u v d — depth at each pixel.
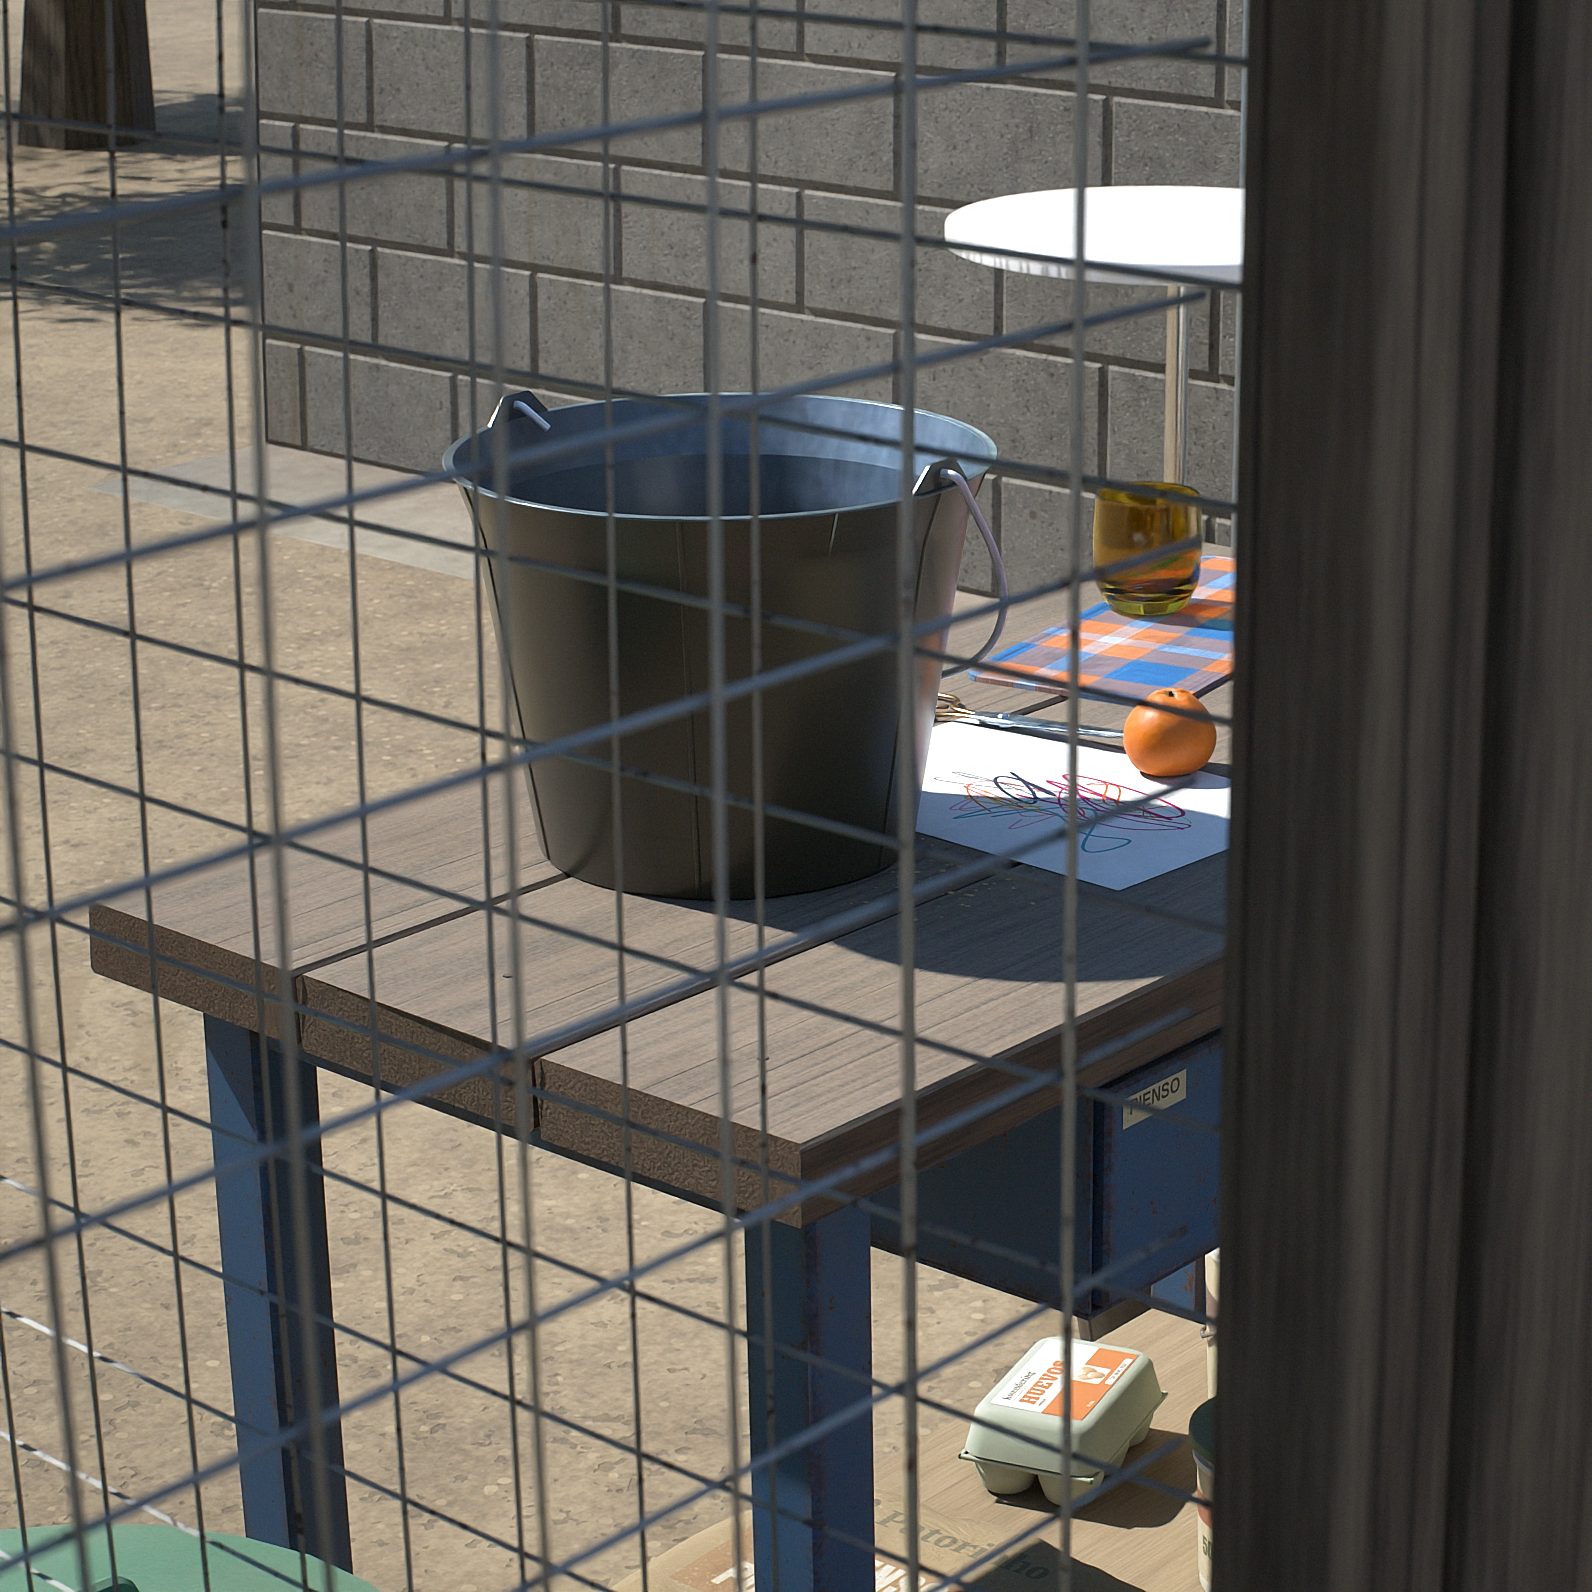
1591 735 0.822
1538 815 0.809
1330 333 0.742
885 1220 2.255
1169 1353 3.008
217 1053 2.196
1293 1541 0.814
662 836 2.174
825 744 2.170
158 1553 2.020
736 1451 0.694
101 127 1.068
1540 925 0.819
